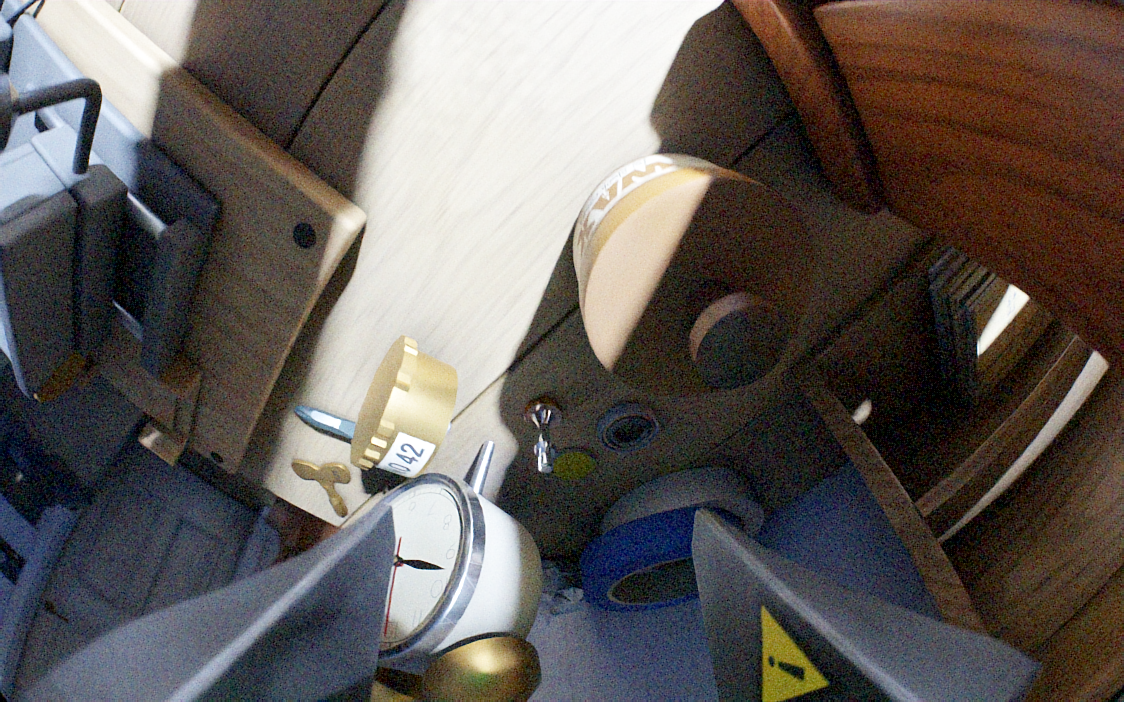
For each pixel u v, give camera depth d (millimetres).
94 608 528
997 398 177
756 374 94
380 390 144
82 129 53
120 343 131
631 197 104
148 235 101
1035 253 53
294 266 126
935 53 51
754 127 130
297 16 92
